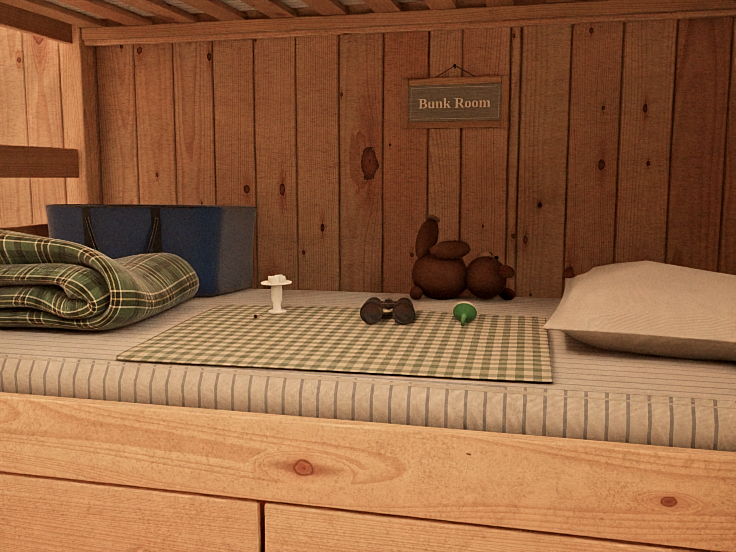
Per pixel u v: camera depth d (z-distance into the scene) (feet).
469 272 6.168
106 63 7.754
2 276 4.978
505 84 6.777
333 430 3.895
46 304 4.932
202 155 7.623
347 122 7.218
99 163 7.920
